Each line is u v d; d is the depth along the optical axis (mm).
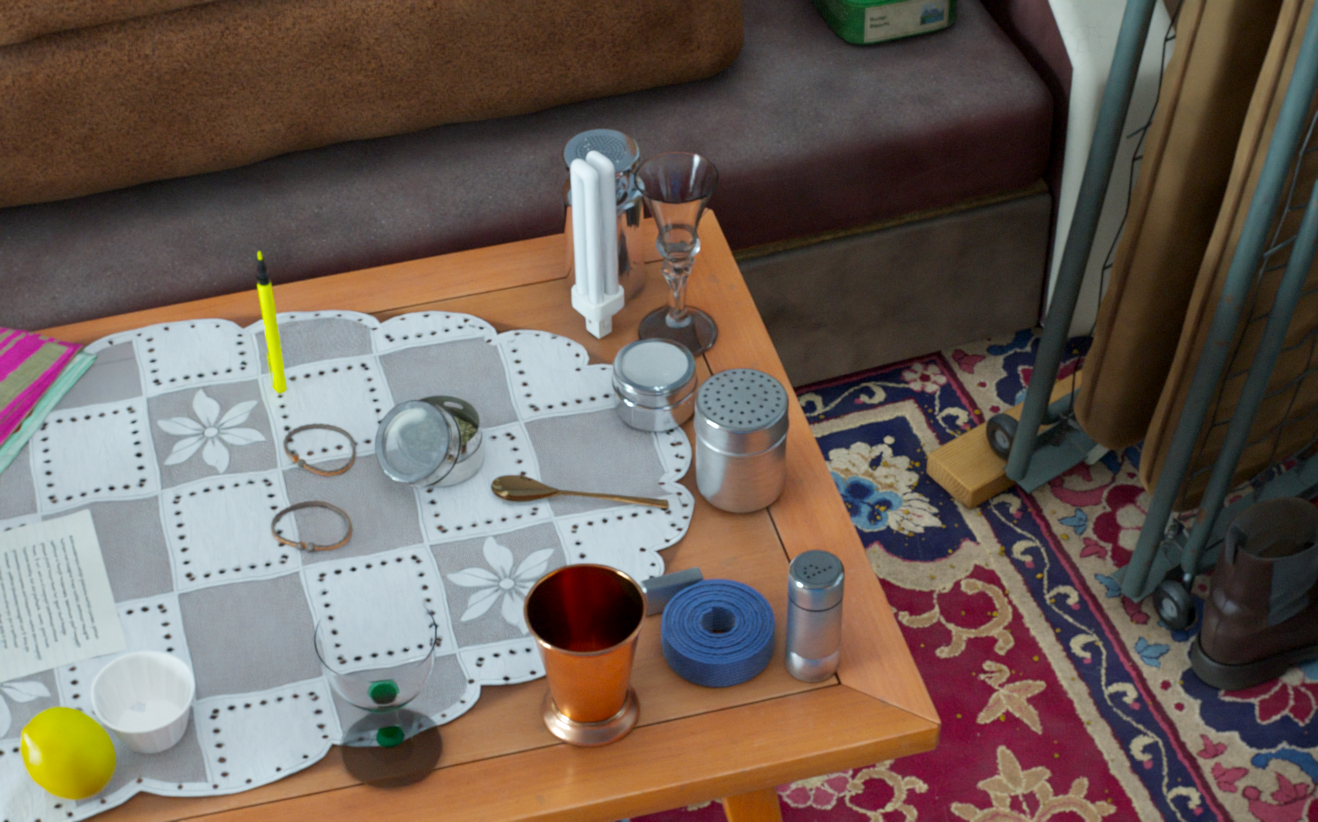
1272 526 2281
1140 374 2327
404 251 2284
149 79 2181
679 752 1654
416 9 2204
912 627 2395
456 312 1990
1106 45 2398
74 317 2214
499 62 2286
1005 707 2317
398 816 1619
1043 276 2603
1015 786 2248
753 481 1786
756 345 1952
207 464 1863
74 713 1603
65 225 2289
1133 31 2014
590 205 1857
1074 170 2477
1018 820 2219
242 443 1877
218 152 2272
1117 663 2353
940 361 2675
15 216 2296
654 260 2032
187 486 1846
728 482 1788
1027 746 2282
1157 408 2282
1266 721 2293
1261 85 1965
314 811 1623
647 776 1640
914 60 2460
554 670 1614
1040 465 2485
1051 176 2527
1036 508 2509
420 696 1696
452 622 1746
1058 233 2547
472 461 1836
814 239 2480
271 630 1738
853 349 2579
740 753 1652
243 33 2181
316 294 2010
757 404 1764
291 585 1775
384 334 1965
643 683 1701
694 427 1787
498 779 1641
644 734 1667
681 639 1695
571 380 1922
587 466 1854
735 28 2378
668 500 1825
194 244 2264
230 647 1729
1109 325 2273
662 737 1664
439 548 1799
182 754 1661
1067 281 2248
